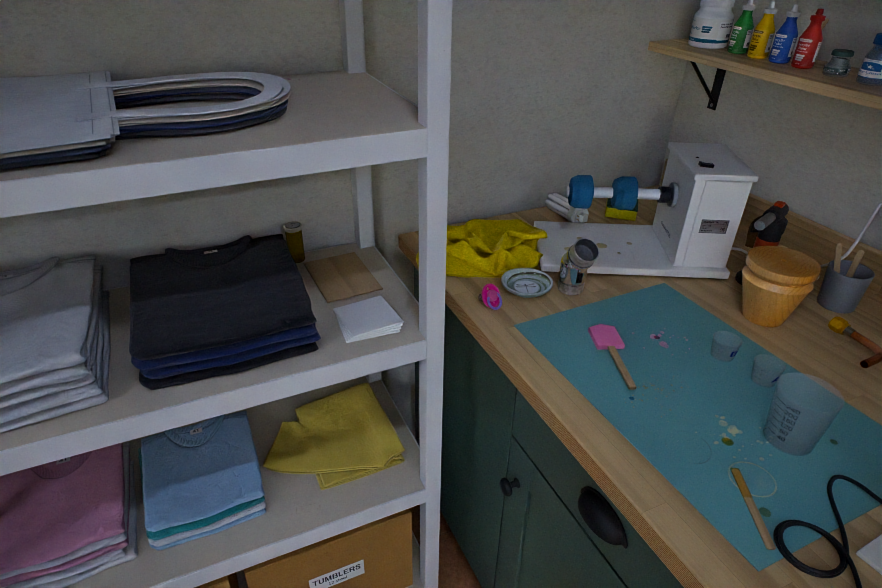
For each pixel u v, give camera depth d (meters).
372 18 1.096
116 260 1.125
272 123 0.815
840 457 0.775
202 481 1.141
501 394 1.076
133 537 1.092
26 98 0.802
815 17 1.050
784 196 1.290
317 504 1.171
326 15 1.061
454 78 1.221
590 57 1.330
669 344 0.976
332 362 0.946
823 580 0.633
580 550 0.932
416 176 1.300
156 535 1.056
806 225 1.219
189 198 1.123
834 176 1.183
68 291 0.944
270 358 0.931
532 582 1.152
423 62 0.768
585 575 0.950
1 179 0.636
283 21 1.037
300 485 1.210
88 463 1.155
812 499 0.718
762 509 0.705
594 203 1.457
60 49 0.928
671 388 0.885
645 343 0.977
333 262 1.206
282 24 1.039
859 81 0.995
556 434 0.849
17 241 1.039
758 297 0.992
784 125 1.256
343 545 1.225
